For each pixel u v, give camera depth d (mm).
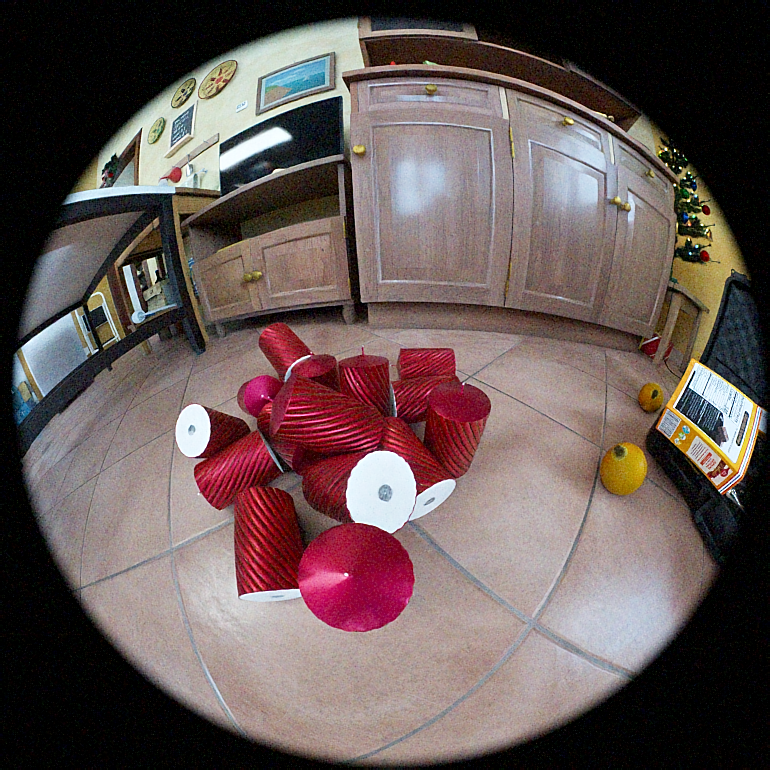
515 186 343
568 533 162
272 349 313
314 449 199
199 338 659
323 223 516
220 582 128
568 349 570
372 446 220
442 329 683
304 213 778
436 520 208
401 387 301
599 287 451
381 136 302
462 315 645
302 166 386
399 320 679
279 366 307
